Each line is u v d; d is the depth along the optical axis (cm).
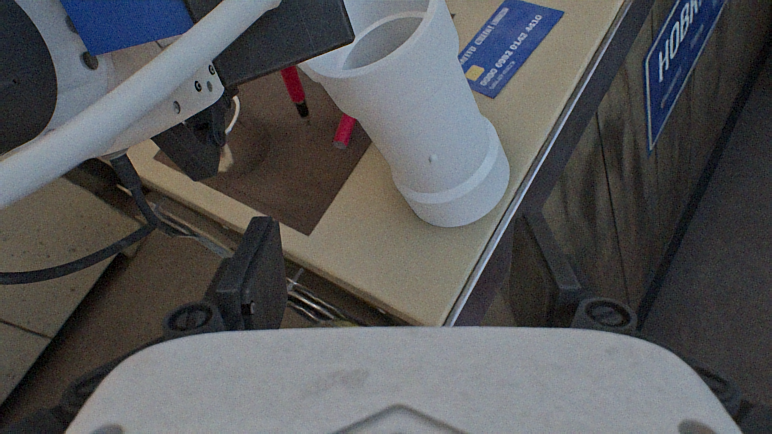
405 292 35.8
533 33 42.0
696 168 109.8
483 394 8.3
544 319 13.3
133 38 18.3
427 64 25.9
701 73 88.3
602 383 8.5
